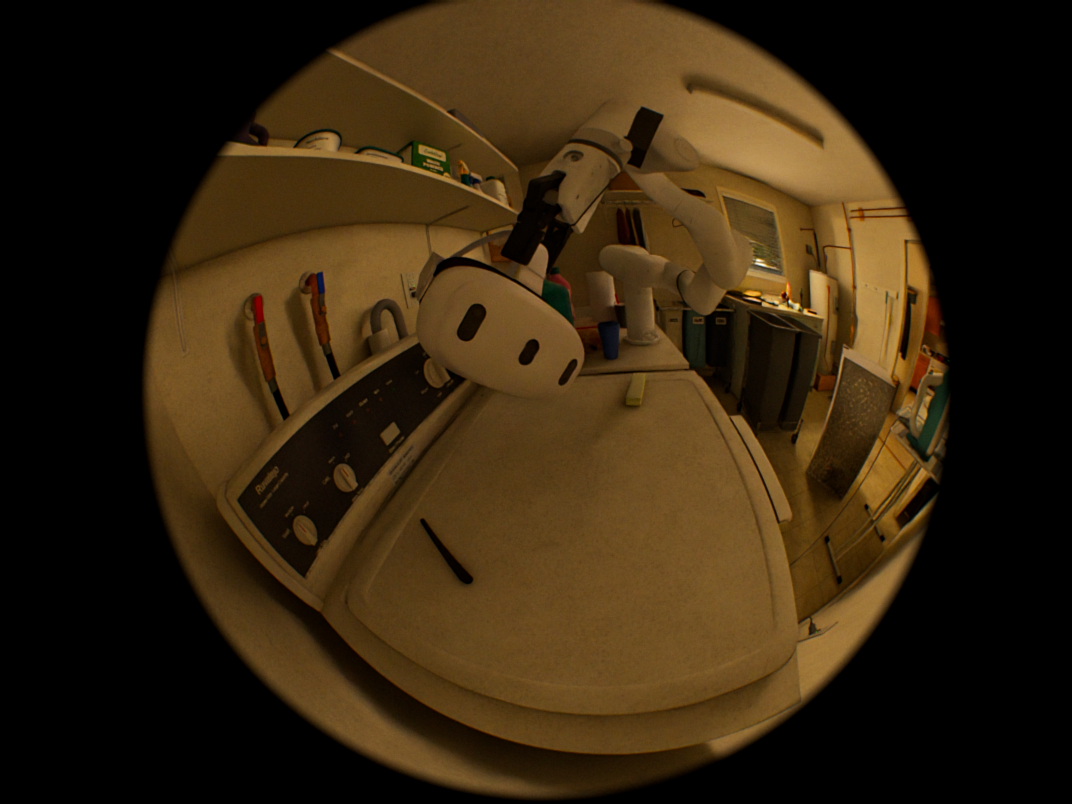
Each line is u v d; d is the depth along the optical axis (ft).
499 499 0.921
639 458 0.988
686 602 0.387
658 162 0.601
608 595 0.497
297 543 0.393
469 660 0.304
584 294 7.351
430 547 0.711
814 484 2.251
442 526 0.807
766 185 2.998
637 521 0.717
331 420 0.830
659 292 6.762
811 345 2.509
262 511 0.281
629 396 1.346
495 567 0.639
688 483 0.793
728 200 4.380
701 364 6.316
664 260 1.795
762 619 0.175
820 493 1.953
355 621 0.330
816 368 4.247
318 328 1.058
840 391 1.648
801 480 2.601
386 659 0.227
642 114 0.365
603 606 0.466
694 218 0.851
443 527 0.803
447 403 1.706
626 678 0.213
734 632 0.201
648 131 0.420
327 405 0.823
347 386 0.968
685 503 0.718
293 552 0.345
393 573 0.575
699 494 0.729
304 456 0.624
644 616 0.397
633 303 2.296
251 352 0.531
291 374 0.935
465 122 1.326
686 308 5.618
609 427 1.226
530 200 0.560
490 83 1.083
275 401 0.777
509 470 1.070
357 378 1.041
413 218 1.882
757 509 0.543
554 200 0.638
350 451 0.896
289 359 0.908
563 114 2.473
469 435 1.371
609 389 1.576
